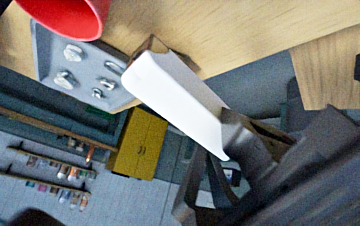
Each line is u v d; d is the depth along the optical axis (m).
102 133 2.673
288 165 0.080
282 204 0.063
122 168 2.917
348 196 0.065
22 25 0.425
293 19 0.256
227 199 0.151
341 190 0.064
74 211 2.785
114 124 3.343
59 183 2.723
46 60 0.550
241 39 0.314
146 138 3.231
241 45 0.326
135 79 0.120
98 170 3.078
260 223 0.068
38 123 2.202
